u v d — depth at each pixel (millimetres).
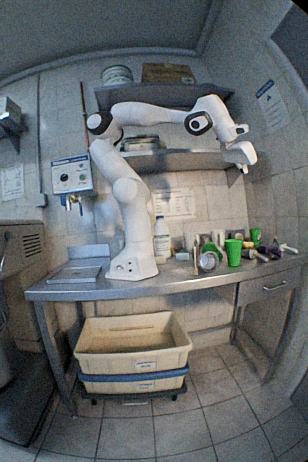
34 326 963
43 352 984
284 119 494
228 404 596
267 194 836
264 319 868
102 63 1128
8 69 1135
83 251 1262
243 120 865
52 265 1325
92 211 1252
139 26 796
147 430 604
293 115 418
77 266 1033
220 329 1137
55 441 557
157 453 430
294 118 422
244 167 510
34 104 1237
